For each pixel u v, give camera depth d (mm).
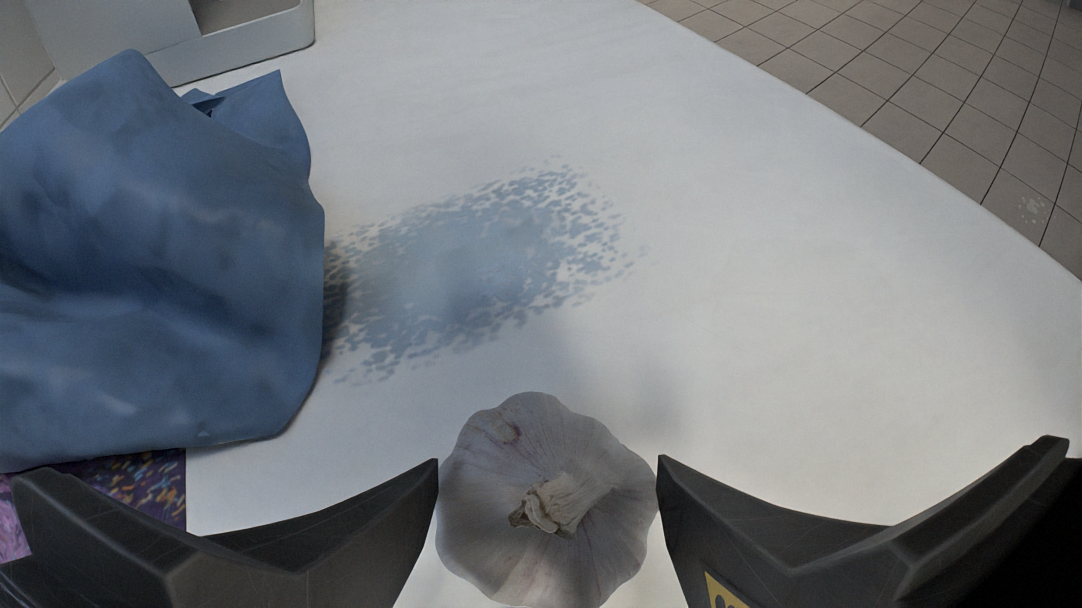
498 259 169
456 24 381
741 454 77
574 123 238
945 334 72
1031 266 65
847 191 144
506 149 231
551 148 224
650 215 171
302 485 92
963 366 58
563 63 295
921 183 129
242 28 369
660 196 179
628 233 166
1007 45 1065
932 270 95
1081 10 915
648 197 180
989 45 1121
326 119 288
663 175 189
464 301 154
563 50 309
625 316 133
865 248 118
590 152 215
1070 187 468
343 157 249
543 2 387
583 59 294
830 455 63
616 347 123
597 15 345
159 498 81
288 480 94
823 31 1616
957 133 892
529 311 145
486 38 348
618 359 119
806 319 106
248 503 85
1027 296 58
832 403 77
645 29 311
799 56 1522
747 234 147
